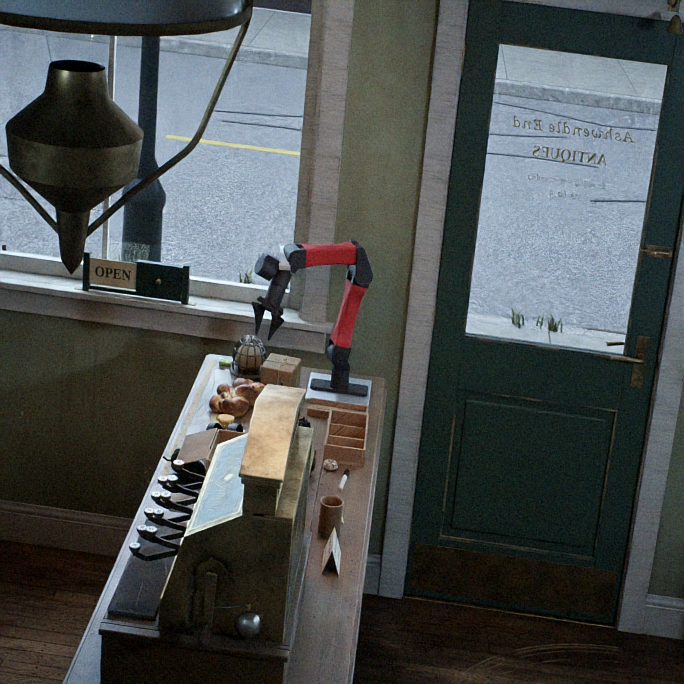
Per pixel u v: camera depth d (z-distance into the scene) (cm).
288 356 482.0
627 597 545.8
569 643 538.6
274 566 309.9
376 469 432.8
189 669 314.7
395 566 550.4
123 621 316.6
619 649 538.6
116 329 533.5
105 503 555.3
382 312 522.6
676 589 545.3
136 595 324.8
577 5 482.3
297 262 456.6
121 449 547.9
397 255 515.8
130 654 314.8
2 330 537.5
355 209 512.1
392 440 537.2
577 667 524.3
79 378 540.6
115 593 324.6
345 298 470.7
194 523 313.6
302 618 351.8
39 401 544.9
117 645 314.4
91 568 550.2
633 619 548.3
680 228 504.0
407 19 490.7
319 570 373.7
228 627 315.3
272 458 307.7
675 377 518.3
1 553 553.0
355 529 396.0
